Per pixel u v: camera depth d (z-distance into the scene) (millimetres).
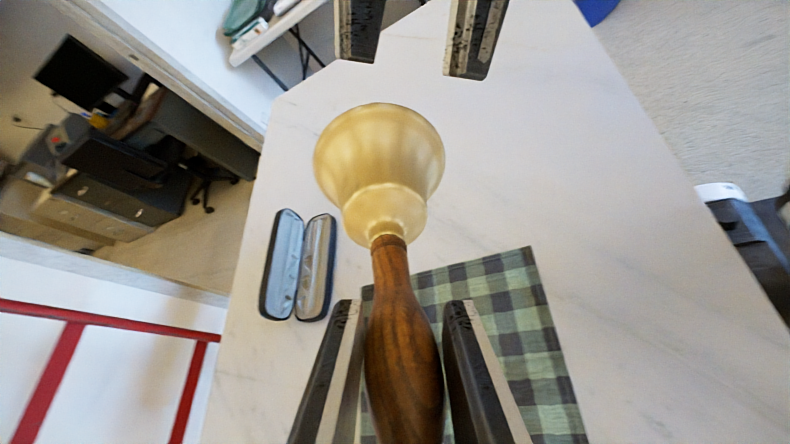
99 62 1944
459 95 559
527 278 371
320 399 65
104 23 1146
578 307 334
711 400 260
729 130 989
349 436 77
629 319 308
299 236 577
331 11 1896
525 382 329
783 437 234
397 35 750
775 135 926
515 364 340
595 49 457
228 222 2332
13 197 2834
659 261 316
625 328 307
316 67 2211
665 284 306
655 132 368
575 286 344
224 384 553
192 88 1386
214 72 1472
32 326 779
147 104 1867
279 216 544
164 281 1059
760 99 982
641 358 292
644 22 1296
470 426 65
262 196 753
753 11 1101
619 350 302
